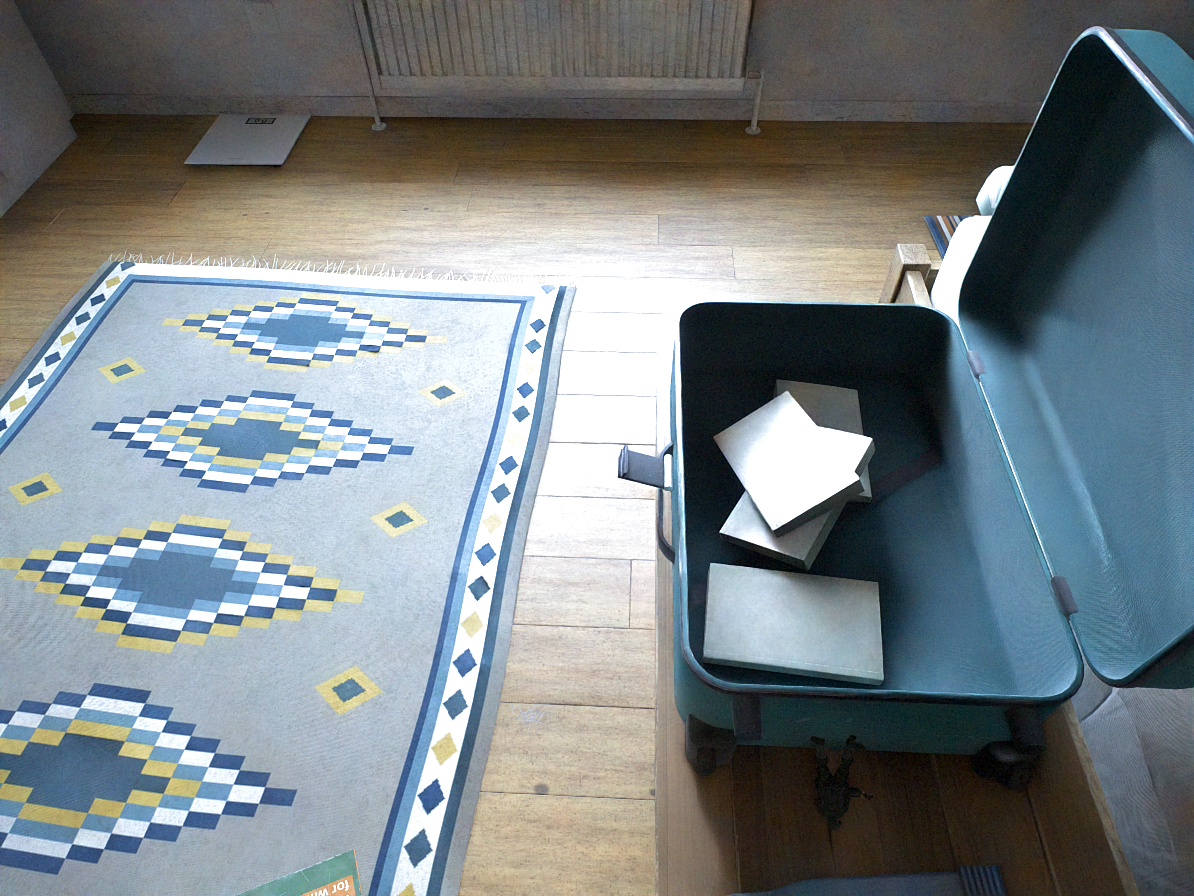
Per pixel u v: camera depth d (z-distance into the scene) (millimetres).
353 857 1127
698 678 674
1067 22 2266
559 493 1559
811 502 838
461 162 2381
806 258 2044
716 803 743
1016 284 929
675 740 782
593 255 2067
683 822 732
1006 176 1259
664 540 839
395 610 1390
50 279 2037
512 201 2238
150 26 2406
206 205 2250
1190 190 654
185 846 1145
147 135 2519
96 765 1222
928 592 851
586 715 1267
